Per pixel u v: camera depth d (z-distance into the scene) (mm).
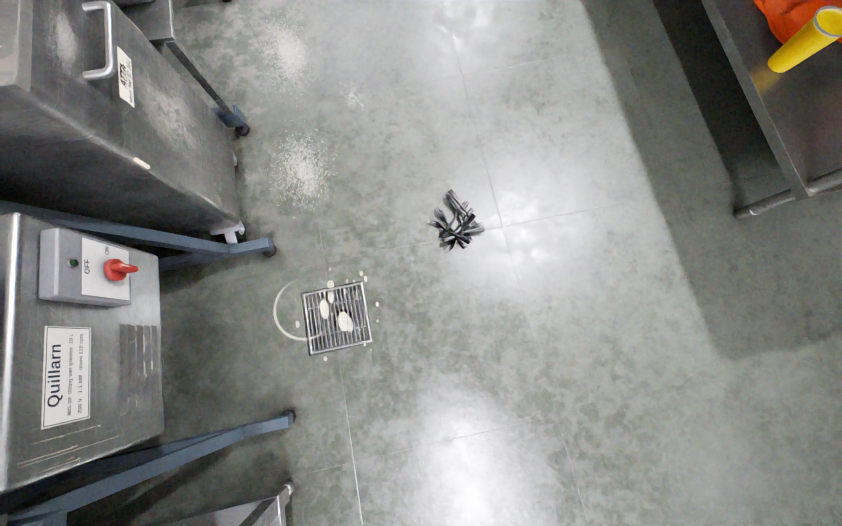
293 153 1225
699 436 1023
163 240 883
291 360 1068
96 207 796
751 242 1152
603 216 1172
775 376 1060
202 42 1326
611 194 1190
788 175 988
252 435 944
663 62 1305
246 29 1339
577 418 1032
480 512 979
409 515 977
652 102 1268
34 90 501
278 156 1222
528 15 1354
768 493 992
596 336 1084
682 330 1089
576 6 1362
